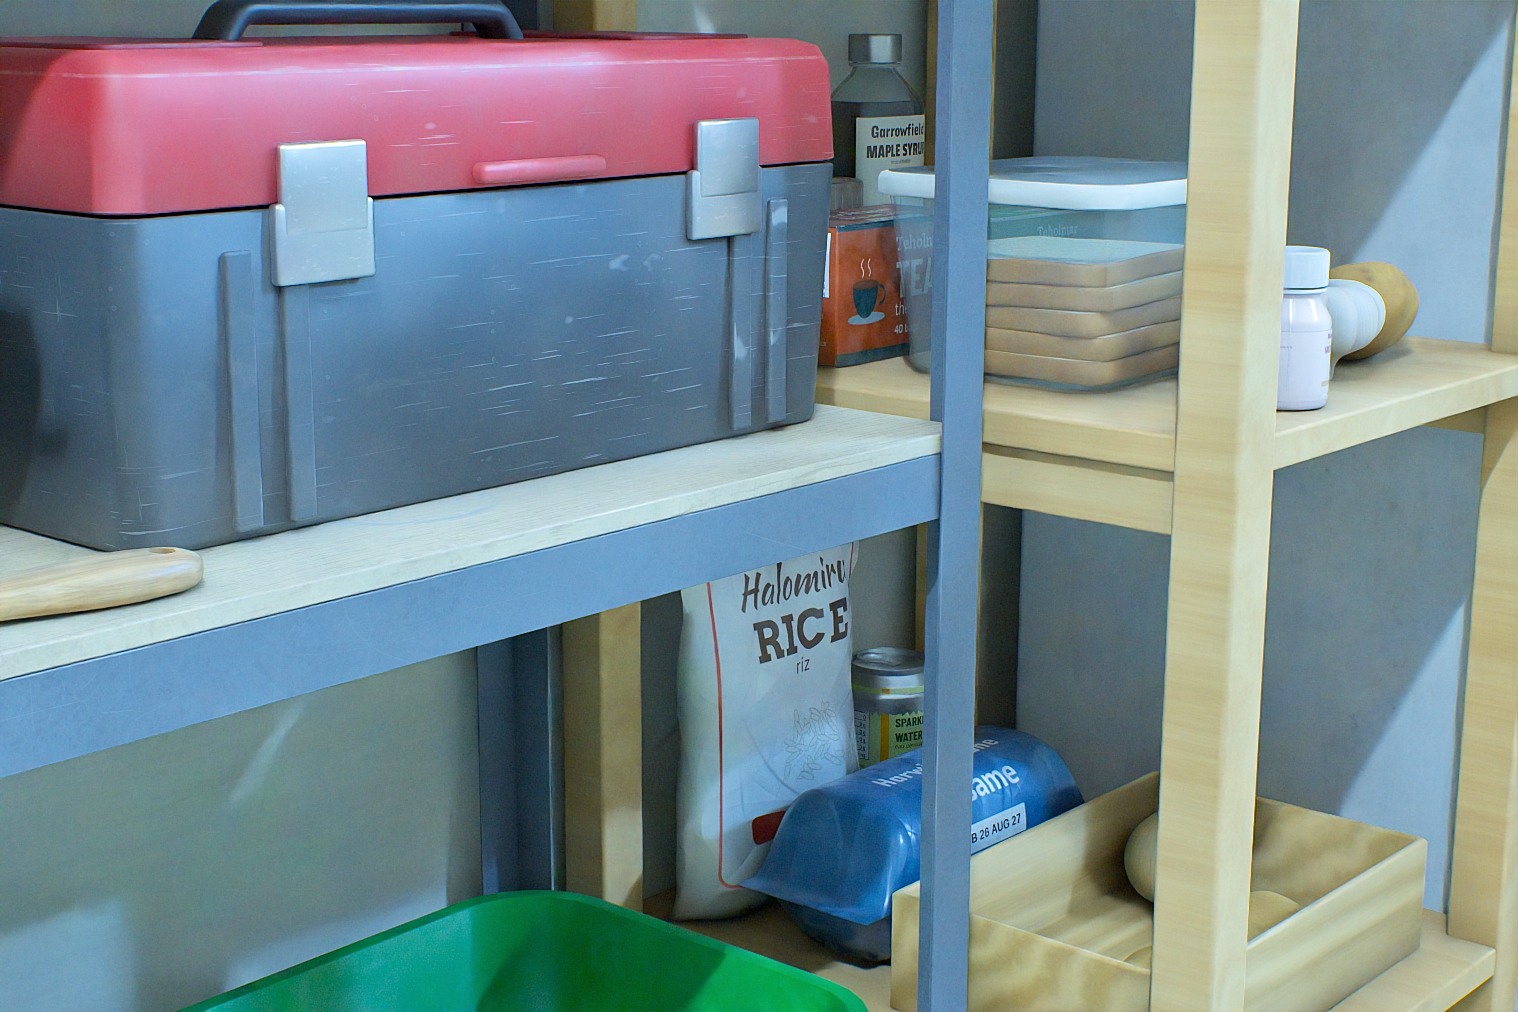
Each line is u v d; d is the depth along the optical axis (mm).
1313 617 1533
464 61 904
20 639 730
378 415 897
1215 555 1071
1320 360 1136
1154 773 1492
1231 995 1129
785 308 1065
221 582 801
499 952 1305
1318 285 1129
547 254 949
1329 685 1533
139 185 796
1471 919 1401
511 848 1362
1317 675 1538
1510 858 1384
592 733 1369
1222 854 1100
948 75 1073
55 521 855
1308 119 1476
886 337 1289
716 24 1420
